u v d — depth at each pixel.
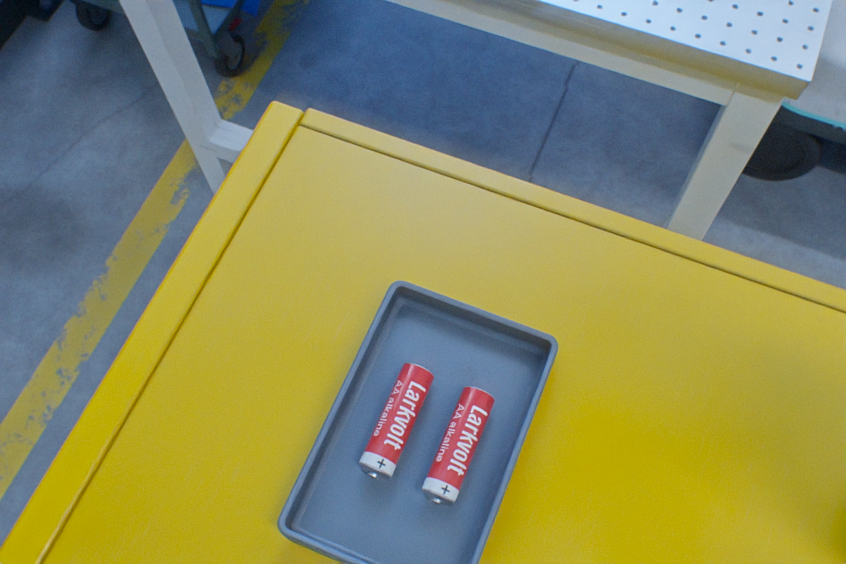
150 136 1.690
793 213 1.608
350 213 0.402
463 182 0.409
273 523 0.340
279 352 0.372
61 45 1.790
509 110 1.714
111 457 0.352
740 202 1.619
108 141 1.685
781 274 0.387
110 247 1.583
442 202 0.404
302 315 0.379
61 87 1.743
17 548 0.340
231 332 0.376
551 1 0.826
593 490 0.345
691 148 1.672
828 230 1.592
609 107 1.716
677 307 0.380
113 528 0.340
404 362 0.366
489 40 1.792
